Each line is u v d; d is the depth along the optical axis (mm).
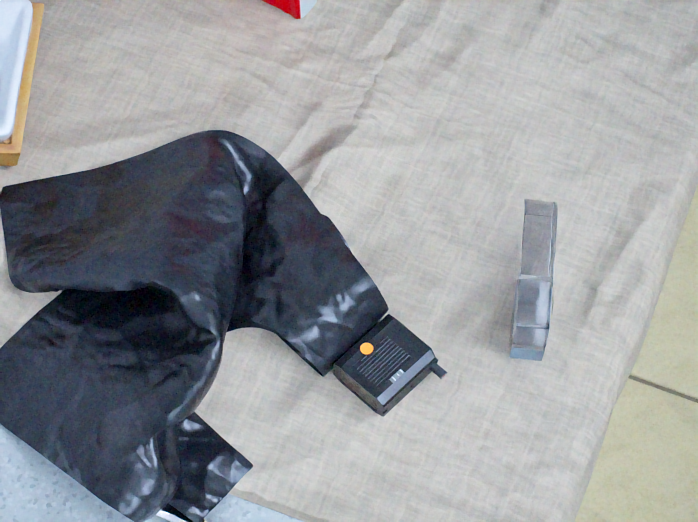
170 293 945
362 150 1061
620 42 1113
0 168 1063
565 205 1048
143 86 1095
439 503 947
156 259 951
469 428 970
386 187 1055
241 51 1110
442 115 1083
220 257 980
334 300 965
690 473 1912
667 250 1040
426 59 1106
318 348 969
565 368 989
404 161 1065
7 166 1064
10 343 996
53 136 1076
